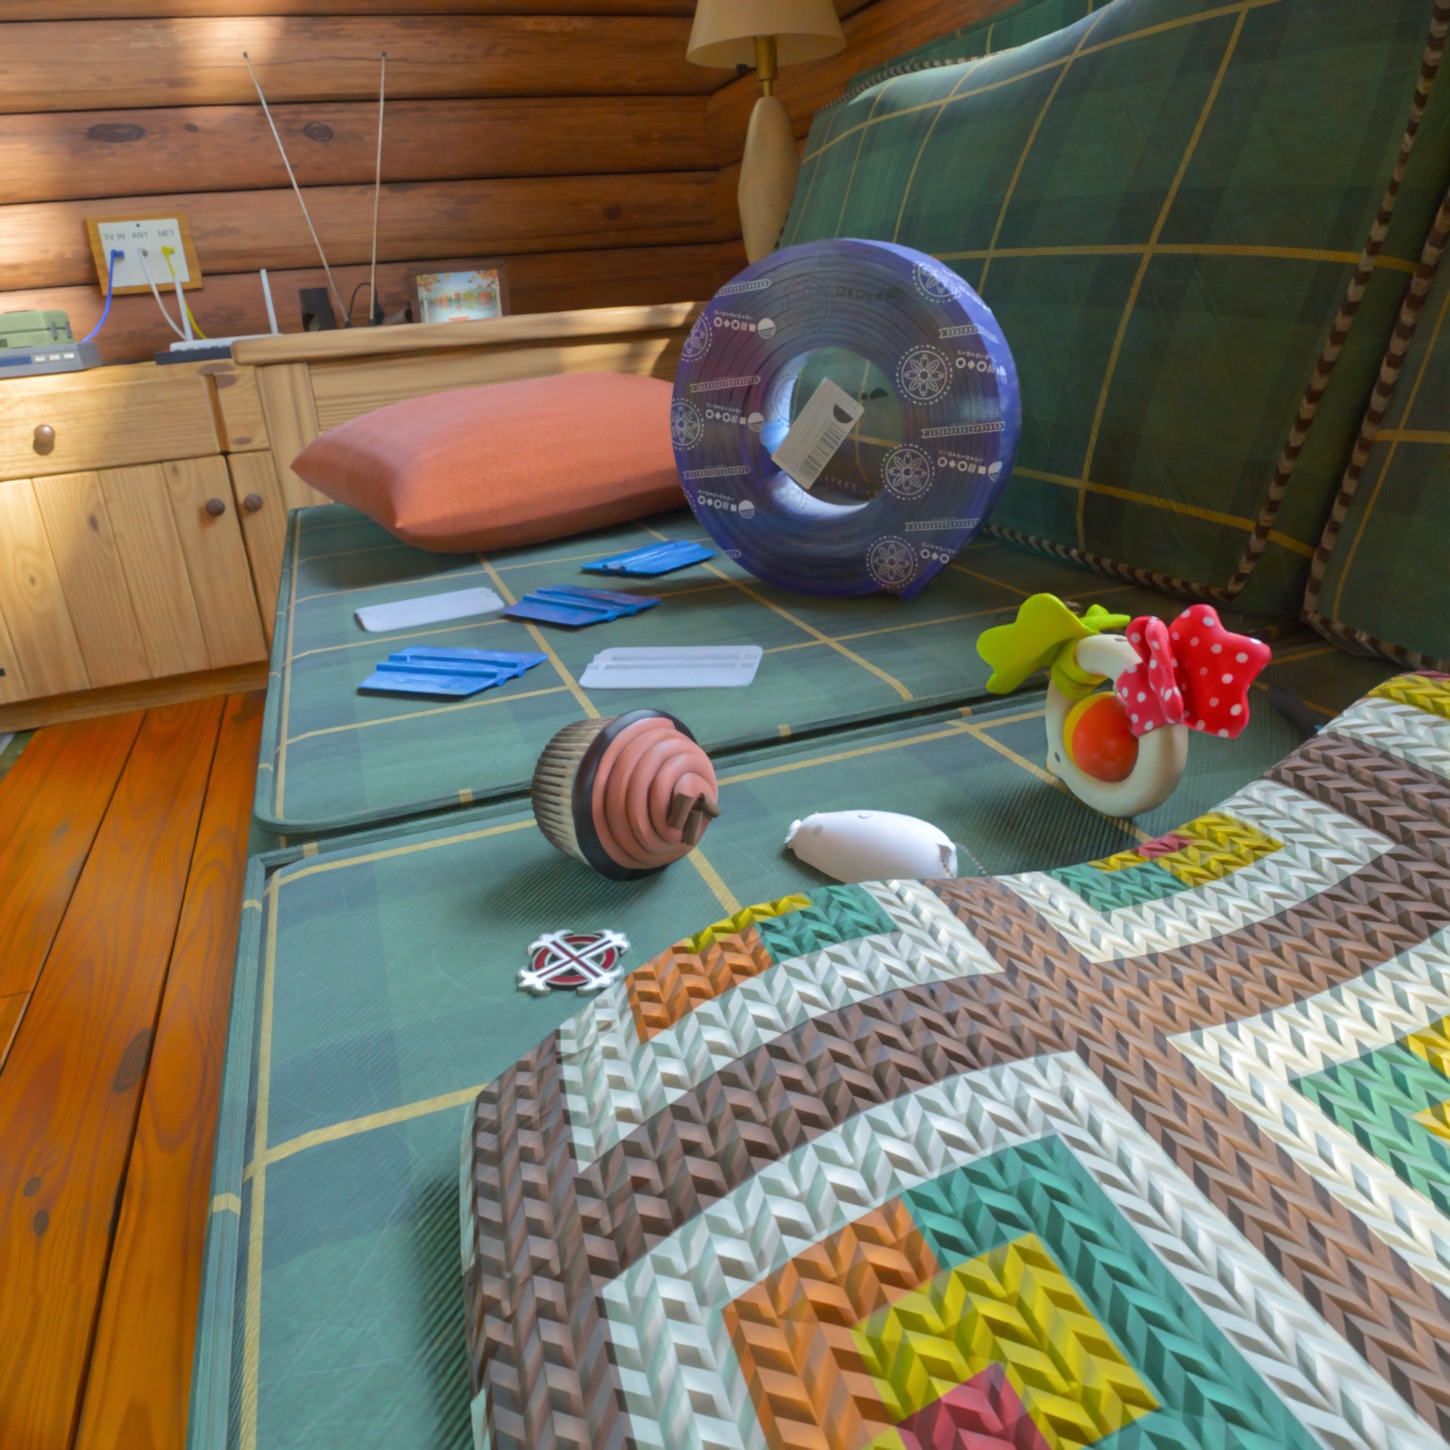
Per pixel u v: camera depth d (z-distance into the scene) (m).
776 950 0.259
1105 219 0.723
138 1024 1.062
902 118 0.995
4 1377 0.697
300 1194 0.268
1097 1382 0.156
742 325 0.702
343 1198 0.265
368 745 0.547
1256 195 0.630
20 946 1.212
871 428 0.980
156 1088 0.969
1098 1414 0.151
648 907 0.385
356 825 0.477
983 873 0.382
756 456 0.731
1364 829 0.298
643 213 2.315
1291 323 0.612
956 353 0.644
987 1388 0.158
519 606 0.757
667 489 0.967
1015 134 0.820
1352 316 0.589
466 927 0.380
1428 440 0.520
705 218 2.363
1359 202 0.587
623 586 0.813
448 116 2.129
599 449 0.925
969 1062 0.219
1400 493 0.533
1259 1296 0.168
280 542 1.904
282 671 0.692
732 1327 0.184
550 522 0.919
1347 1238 0.182
